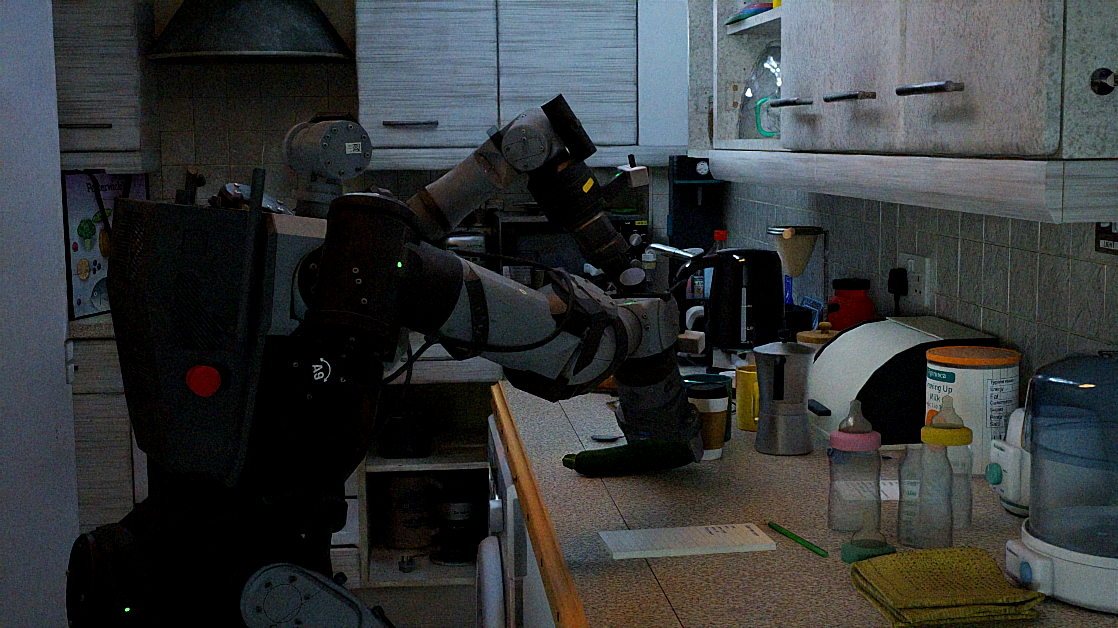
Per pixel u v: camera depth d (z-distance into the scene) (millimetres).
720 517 1836
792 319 3029
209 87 4430
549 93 4219
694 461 2069
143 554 1584
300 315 1575
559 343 1597
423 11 4158
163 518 1627
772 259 2852
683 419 2016
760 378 2197
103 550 1593
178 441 1568
